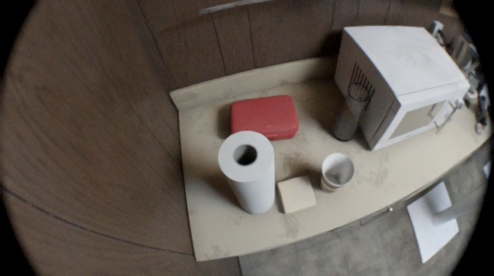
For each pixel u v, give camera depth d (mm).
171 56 659
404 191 585
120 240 288
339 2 584
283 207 620
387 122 536
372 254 1219
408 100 456
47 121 188
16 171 123
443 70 493
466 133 624
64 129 221
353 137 710
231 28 624
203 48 664
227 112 824
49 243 141
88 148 271
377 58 534
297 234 586
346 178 583
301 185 630
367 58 549
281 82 837
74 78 254
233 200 661
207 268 667
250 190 434
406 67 509
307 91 829
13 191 112
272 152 413
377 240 1262
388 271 1120
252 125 693
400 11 608
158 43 605
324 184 587
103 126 326
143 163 456
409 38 579
